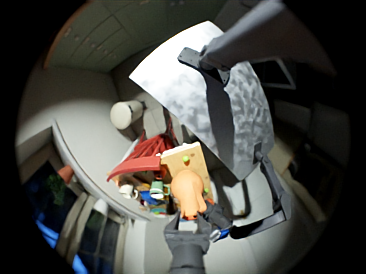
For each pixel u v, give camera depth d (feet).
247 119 1.117
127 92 2.696
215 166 4.903
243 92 0.922
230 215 2.384
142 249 0.873
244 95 0.942
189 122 1.075
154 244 1.309
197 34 0.507
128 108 1.987
